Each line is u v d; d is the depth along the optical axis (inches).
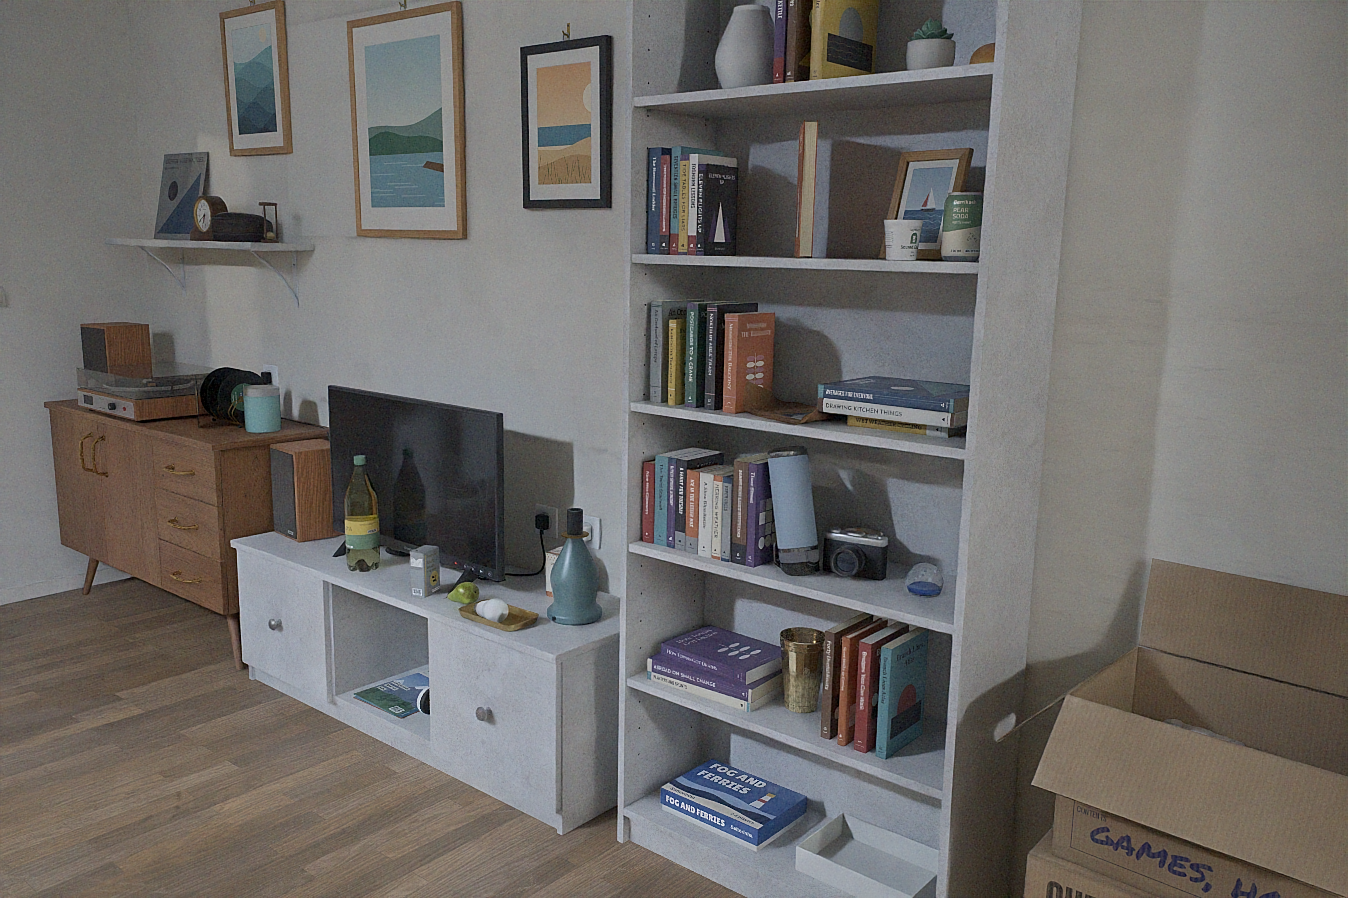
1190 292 73.83
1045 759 66.31
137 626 151.41
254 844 97.71
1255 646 72.53
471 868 94.41
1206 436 74.35
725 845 92.25
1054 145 74.96
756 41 83.45
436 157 120.99
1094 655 81.26
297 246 137.70
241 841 98.17
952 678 75.13
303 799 105.56
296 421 144.62
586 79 105.15
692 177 85.90
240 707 125.89
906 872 88.74
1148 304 75.63
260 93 141.58
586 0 104.85
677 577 99.63
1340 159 67.53
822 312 90.87
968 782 78.41
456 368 124.60
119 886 91.33
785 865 89.48
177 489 136.26
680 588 100.19
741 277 95.72
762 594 98.78
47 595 163.81
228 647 144.15
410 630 128.66
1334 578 70.63
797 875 88.11
